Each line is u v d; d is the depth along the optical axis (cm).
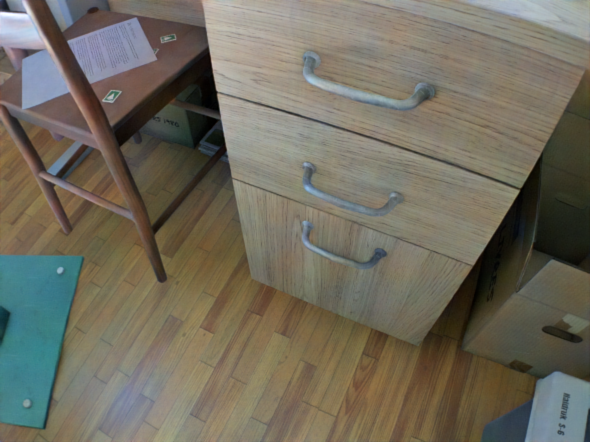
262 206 72.3
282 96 51.4
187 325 94.1
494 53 35.6
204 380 86.6
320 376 87.5
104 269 102.4
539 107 37.3
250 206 74.0
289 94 50.6
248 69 50.2
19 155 127.5
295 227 72.8
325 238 71.4
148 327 93.6
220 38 48.2
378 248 66.8
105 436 78.4
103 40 83.4
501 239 90.3
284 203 68.8
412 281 69.9
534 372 83.8
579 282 56.2
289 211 69.9
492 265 90.1
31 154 87.5
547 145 81.7
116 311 95.7
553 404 52.9
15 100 72.1
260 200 71.2
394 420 81.6
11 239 107.4
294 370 88.3
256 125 57.4
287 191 65.9
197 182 98.2
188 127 120.3
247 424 81.3
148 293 98.8
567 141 79.0
